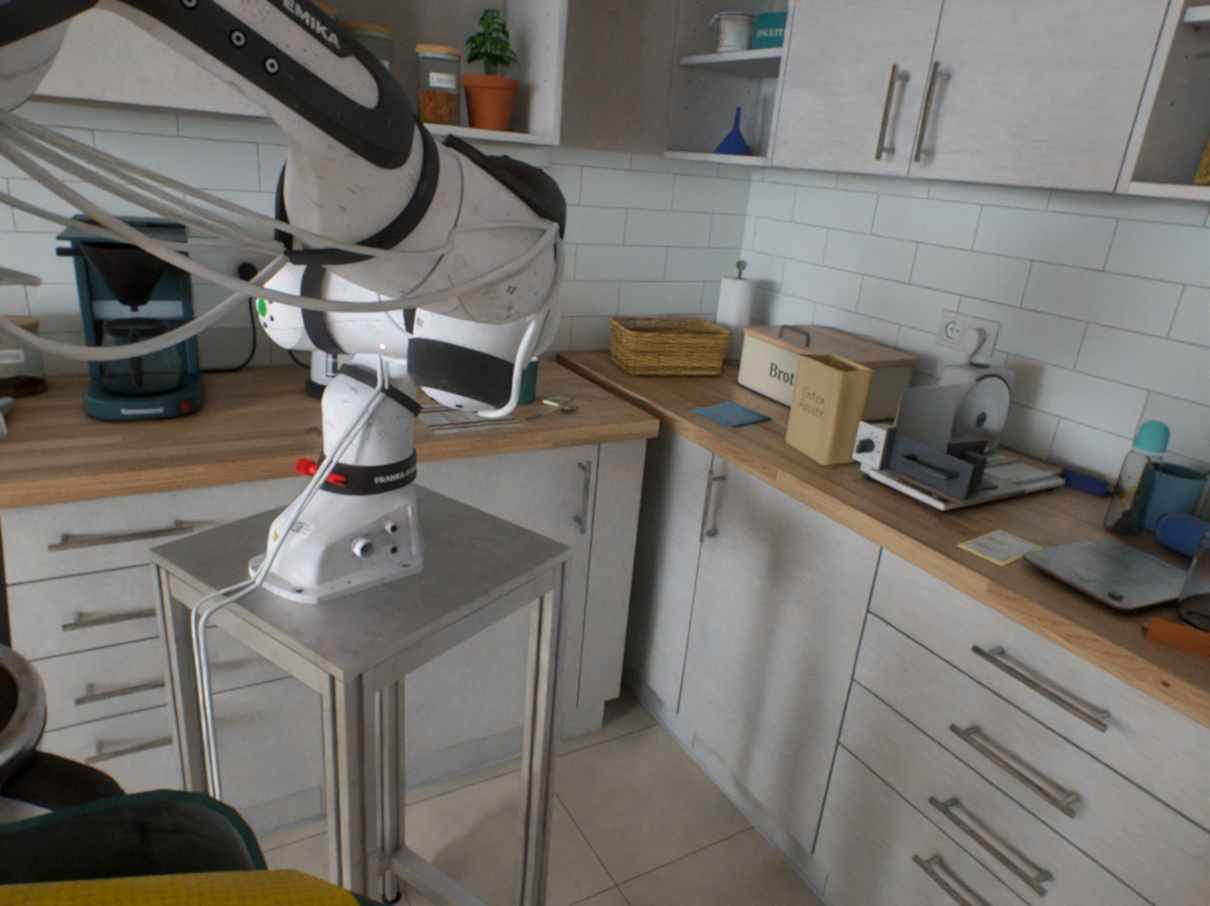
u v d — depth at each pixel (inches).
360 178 17.86
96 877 9.65
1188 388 58.11
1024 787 47.34
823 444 61.66
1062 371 65.83
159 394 59.03
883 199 79.29
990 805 49.47
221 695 59.68
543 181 26.24
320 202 18.34
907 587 53.16
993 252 69.91
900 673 54.45
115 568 53.16
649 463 78.75
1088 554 48.89
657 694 87.05
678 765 81.23
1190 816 39.69
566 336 90.03
